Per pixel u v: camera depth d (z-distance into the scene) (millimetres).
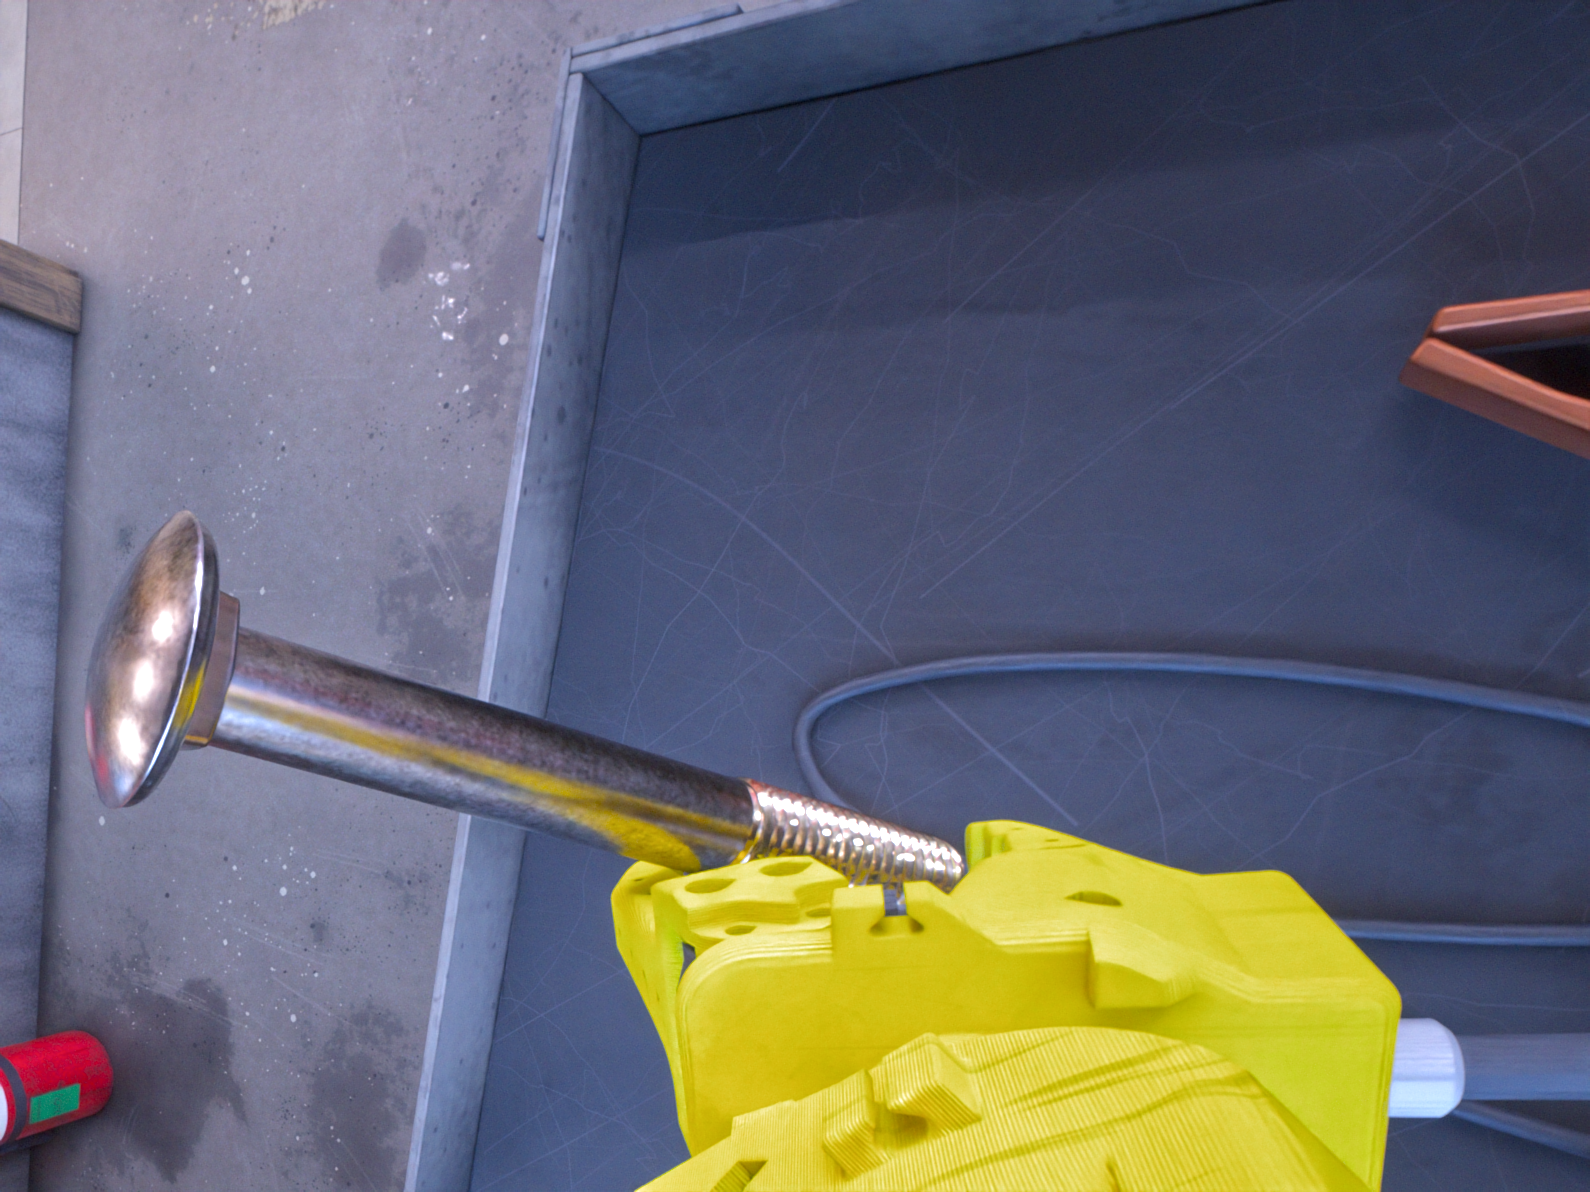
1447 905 190
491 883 286
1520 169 174
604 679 275
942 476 226
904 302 226
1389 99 182
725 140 242
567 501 269
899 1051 113
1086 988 120
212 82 1322
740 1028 138
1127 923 118
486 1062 310
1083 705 217
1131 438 207
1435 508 185
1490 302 168
